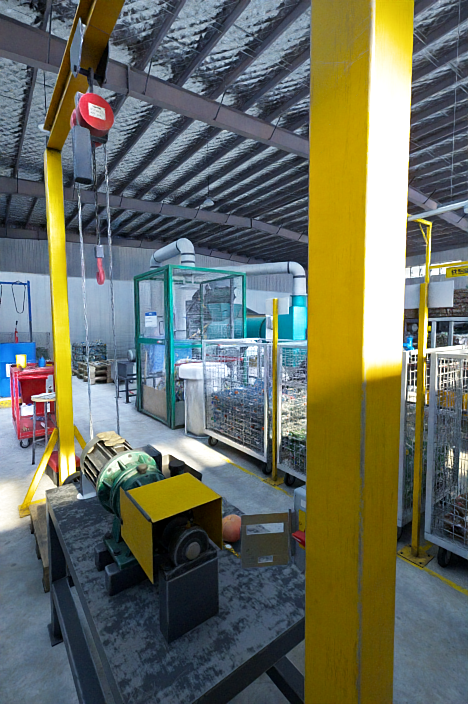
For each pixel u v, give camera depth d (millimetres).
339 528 481
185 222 24690
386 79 428
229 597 836
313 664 536
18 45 7745
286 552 789
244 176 17159
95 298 13100
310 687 544
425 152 15498
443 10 8239
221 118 11061
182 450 3490
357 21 421
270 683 1217
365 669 478
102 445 1211
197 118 10600
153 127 12576
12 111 11240
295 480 2794
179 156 14907
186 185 18184
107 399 5977
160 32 8400
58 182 2340
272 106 11645
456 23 8426
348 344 454
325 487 498
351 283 446
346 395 461
